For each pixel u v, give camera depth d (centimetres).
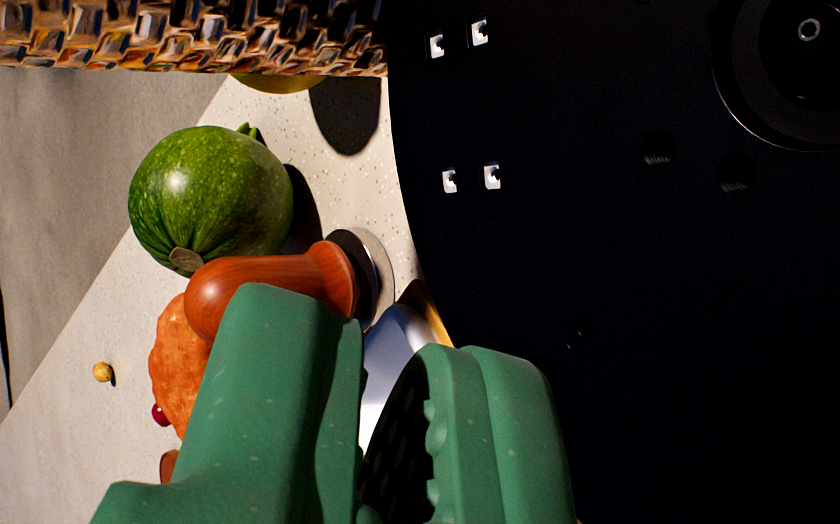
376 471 7.0
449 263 25.9
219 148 41.2
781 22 16.3
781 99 17.2
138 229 41.9
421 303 32.3
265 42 25.2
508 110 22.8
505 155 23.2
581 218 21.3
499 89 23.0
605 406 21.6
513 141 22.9
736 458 18.7
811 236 16.6
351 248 40.4
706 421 19.2
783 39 16.3
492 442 5.6
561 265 22.1
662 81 18.8
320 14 25.4
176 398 52.2
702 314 18.8
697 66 18.0
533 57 21.8
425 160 26.1
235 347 5.5
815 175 16.3
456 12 24.0
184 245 41.1
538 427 5.9
